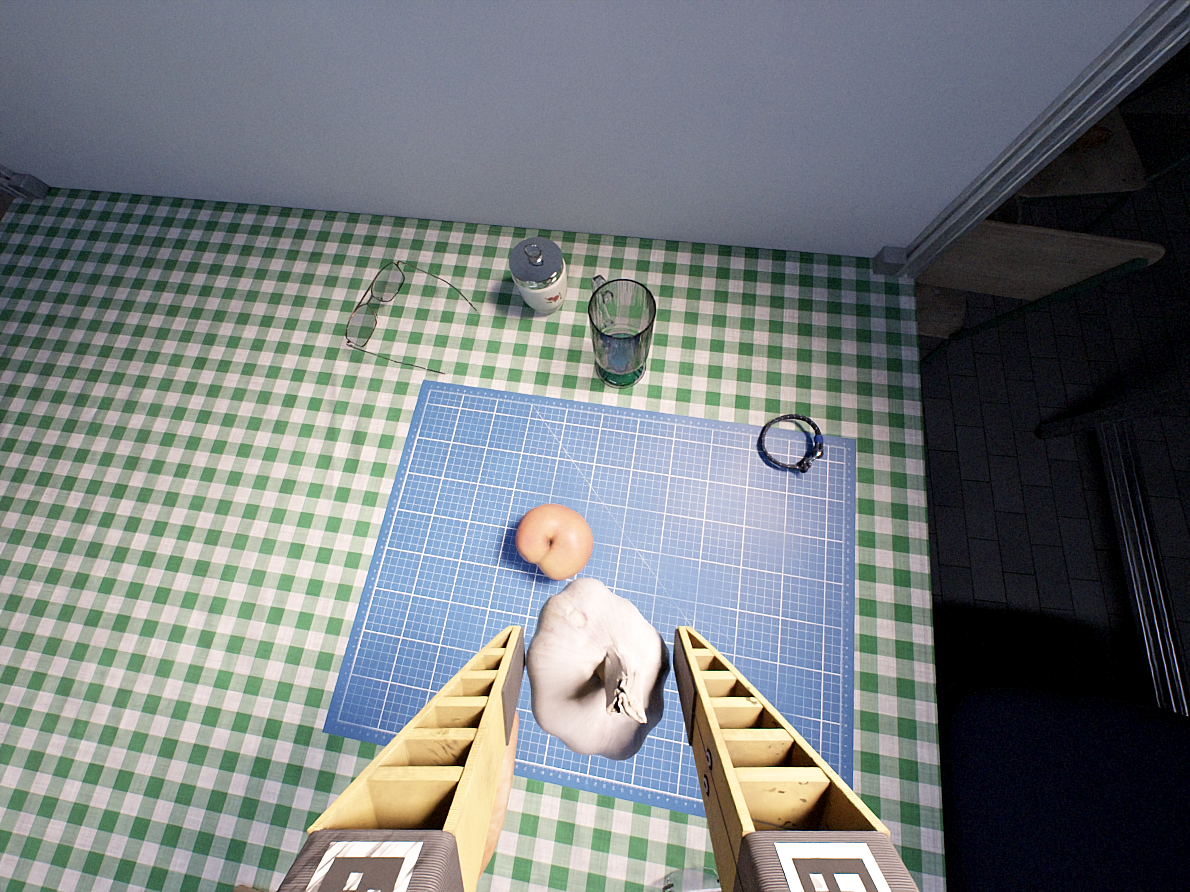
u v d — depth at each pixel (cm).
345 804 8.1
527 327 55.5
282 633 47.1
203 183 60.3
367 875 6.9
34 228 64.2
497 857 40.7
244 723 44.9
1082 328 145.5
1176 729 71.0
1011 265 69.7
